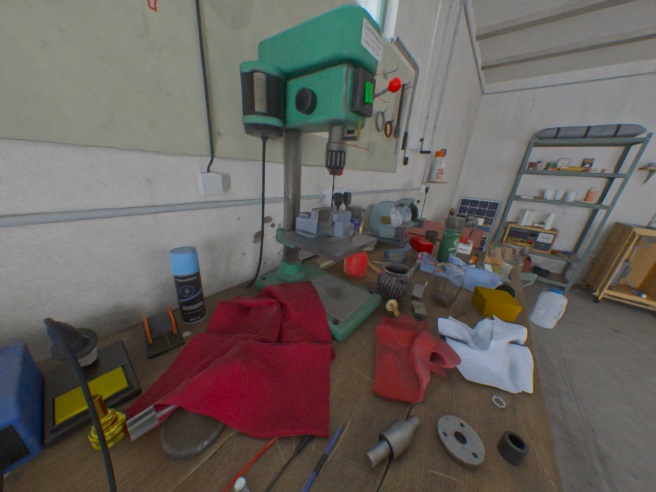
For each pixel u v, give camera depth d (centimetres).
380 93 45.8
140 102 35.6
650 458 103.7
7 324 32.9
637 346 178.5
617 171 241.3
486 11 169.3
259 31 47.1
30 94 27.6
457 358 39.7
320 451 27.4
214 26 40.6
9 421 22.5
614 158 242.1
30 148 30.3
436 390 36.2
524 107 277.9
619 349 173.8
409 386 35.3
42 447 25.3
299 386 35.1
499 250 100.0
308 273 67.5
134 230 41.9
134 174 39.7
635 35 178.4
